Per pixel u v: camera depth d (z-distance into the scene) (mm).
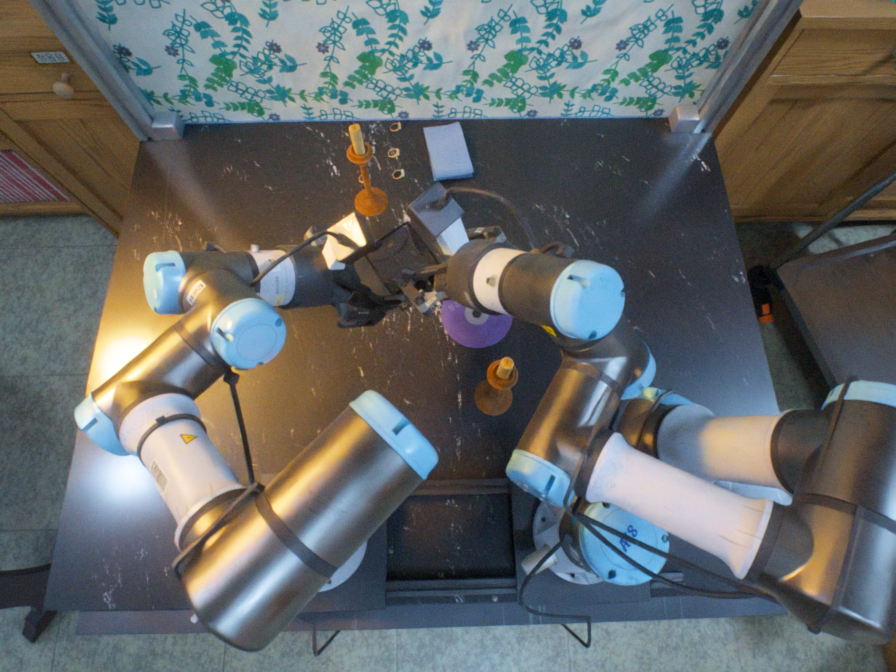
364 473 328
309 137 971
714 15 788
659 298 867
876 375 1355
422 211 512
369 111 964
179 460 379
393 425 338
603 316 411
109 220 1488
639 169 954
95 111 1092
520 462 435
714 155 967
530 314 443
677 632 1355
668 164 959
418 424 793
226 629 300
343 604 685
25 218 1755
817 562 334
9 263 1697
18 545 1408
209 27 787
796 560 340
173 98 919
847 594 318
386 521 721
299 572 315
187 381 445
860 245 1476
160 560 725
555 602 689
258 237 899
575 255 893
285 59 848
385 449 333
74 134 1166
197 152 958
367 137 972
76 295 1660
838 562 327
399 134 975
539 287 423
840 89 1163
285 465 770
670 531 396
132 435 407
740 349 838
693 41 833
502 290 467
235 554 312
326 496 322
